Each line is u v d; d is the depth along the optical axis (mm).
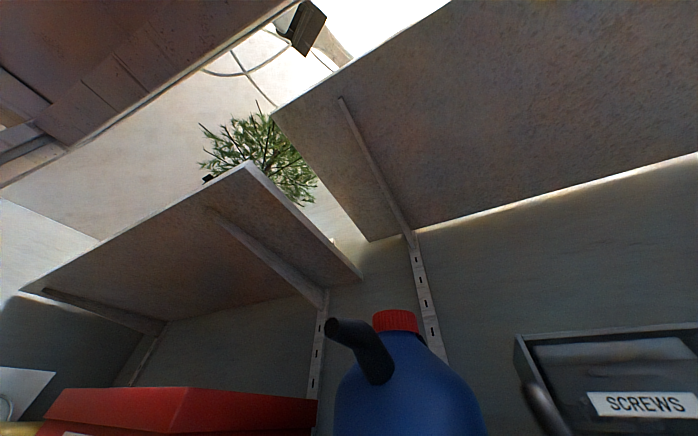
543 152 375
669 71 284
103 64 193
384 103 324
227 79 812
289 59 877
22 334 636
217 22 169
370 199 470
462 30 260
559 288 347
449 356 358
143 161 800
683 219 329
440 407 145
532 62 281
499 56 277
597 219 383
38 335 659
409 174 418
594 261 348
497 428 285
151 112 754
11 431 275
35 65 228
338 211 775
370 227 540
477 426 149
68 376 683
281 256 445
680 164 377
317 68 940
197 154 869
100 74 199
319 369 434
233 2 161
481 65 285
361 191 454
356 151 385
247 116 894
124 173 790
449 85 303
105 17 198
